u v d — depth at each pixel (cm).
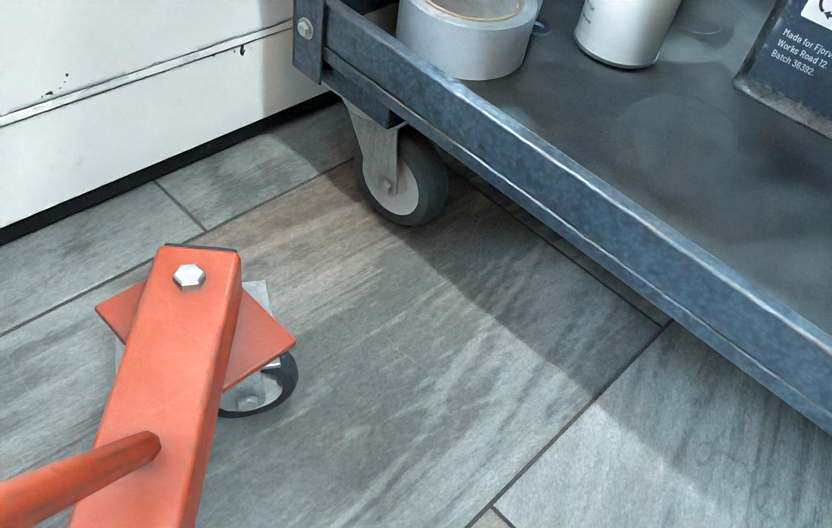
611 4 58.2
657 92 60.4
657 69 62.9
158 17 56.1
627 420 58.5
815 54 57.0
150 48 57.3
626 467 55.6
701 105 60.2
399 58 51.7
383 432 54.1
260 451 51.5
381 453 53.0
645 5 57.2
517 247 69.7
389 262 65.7
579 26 62.4
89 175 60.5
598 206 45.3
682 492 54.9
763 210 52.0
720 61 65.8
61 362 53.6
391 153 62.3
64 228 62.1
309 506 49.4
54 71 52.5
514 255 68.9
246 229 65.5
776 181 54.6
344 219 68.4
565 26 65.3
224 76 64.7
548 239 71.2
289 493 49.8
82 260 60.1
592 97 58.2
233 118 68.8
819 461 58.9
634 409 59.3
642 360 62.9
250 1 61.7
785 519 54.9
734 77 63.3
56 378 52.7
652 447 57.2
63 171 58.3
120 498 32.9
